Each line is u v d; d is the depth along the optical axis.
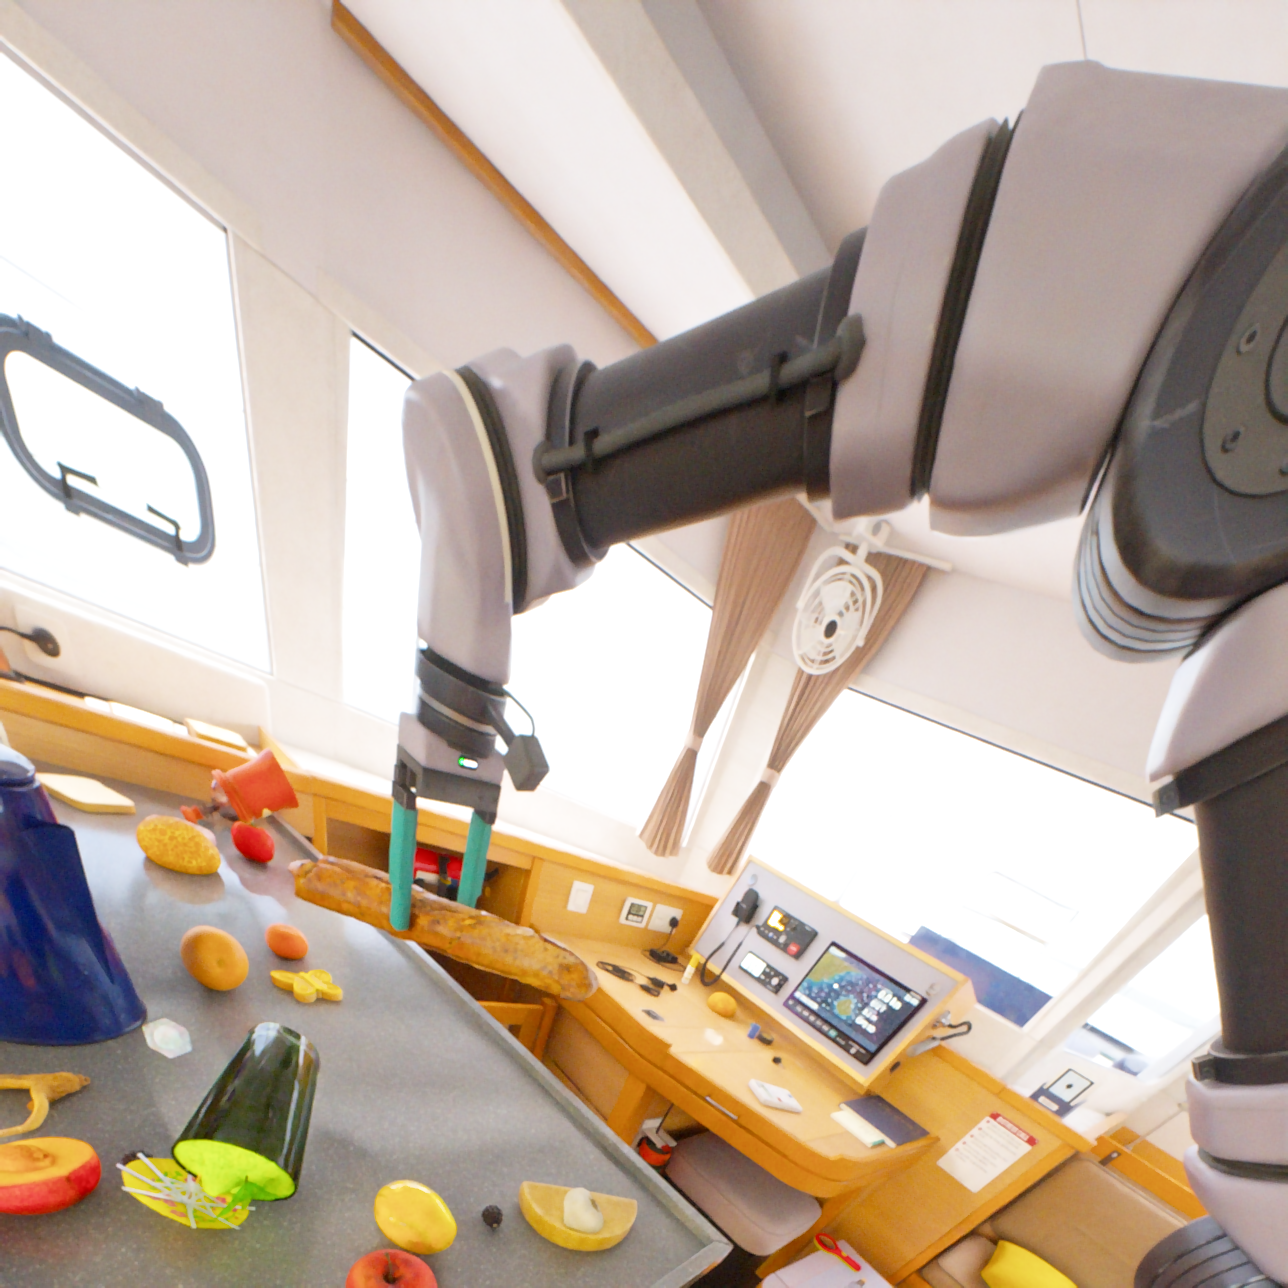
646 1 0.674
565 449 0.256
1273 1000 0.241
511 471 0.281
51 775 0.826
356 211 0.880
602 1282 0.512
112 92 0.733
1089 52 0.595
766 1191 1.625
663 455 0.249
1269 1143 0.258
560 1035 1.683
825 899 1.630
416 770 0.383
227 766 1.000
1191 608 0.196
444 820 1.282
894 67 0.670
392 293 0.944
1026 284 0.177
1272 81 0.562
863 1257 1.887
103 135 0.756
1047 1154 1.415
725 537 1.349
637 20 0.657
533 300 1.001
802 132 0.768
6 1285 0.328
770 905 1.752
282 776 0.945
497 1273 0.473
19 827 0.387
